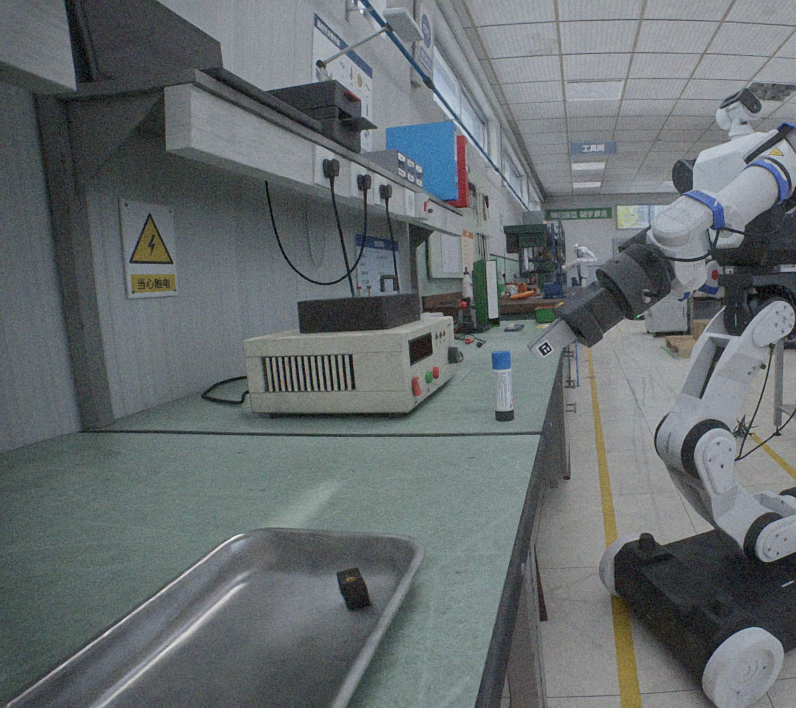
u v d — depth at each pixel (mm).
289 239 1317
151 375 804
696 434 1122
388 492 455
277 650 232
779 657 1015
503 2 3055
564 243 11050
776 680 1072
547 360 1201
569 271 11825
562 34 3597
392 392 703
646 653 1219
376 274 1956
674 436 1164
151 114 681
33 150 599
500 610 283
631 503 2168
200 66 863
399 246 2243
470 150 3828
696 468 1118
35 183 601
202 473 485
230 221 1049
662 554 1355
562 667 1179
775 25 3390
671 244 698
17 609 257
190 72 591
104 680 199
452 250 3080
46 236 614
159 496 420
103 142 613
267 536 319
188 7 867
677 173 1391
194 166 917
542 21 3367
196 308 936
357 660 200
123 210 738
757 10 3174
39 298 604
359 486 468
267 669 217
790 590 1186
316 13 1383
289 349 696
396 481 482
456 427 669
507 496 446
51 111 596
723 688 955
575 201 11591
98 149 614
